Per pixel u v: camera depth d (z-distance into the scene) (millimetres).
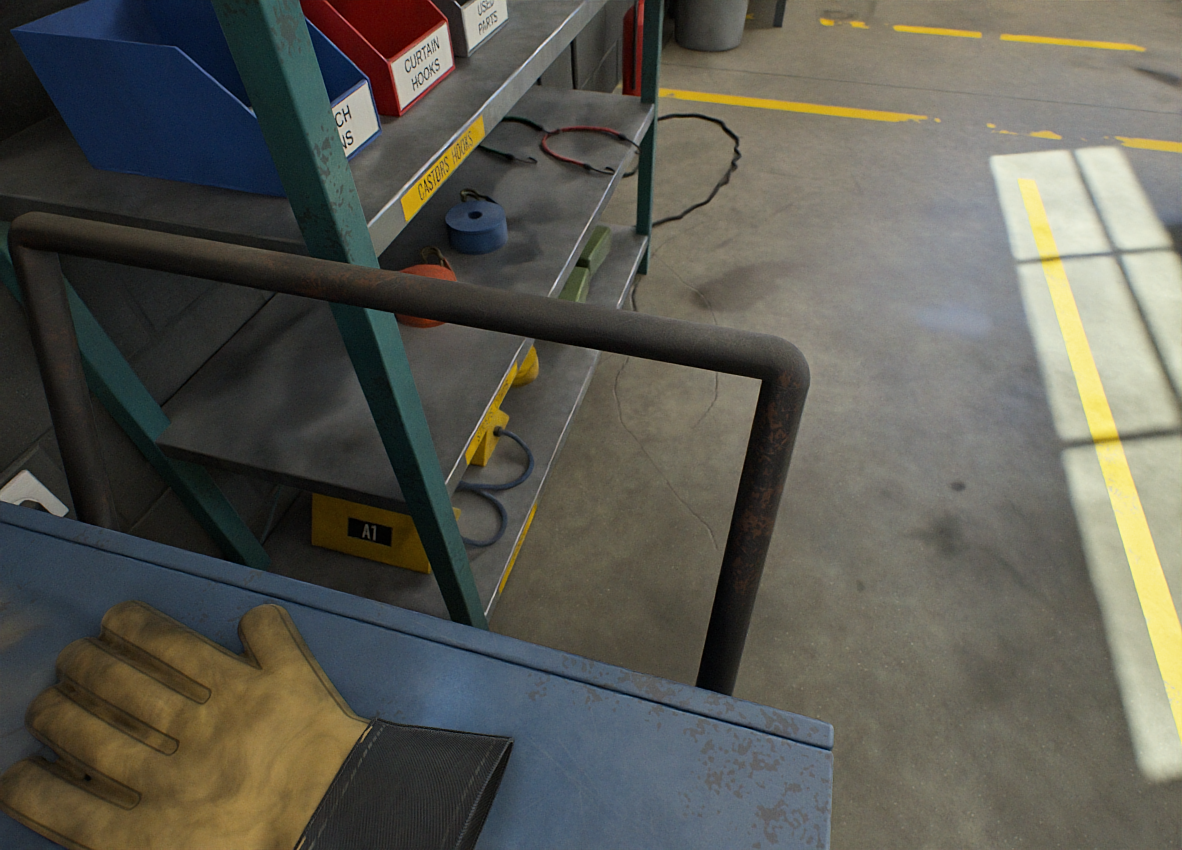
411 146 692
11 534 441
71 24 612
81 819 317
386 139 703
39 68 588
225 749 339
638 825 326
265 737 342
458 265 1205
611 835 324
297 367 1022
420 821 304
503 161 1476
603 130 1566
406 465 782
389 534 1193
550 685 373
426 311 424
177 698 354
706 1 3201
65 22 606
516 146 1525
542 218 1313
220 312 1049
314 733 345
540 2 1019
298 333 1076
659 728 357
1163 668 1226
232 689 358
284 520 1285
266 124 489
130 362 916
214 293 1031
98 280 845
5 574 421
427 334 1074
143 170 643
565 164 1466
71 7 609
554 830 325
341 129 646
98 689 350
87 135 630
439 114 745
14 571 422
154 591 413
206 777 331
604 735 355
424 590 1184
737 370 390
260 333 1077
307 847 308
